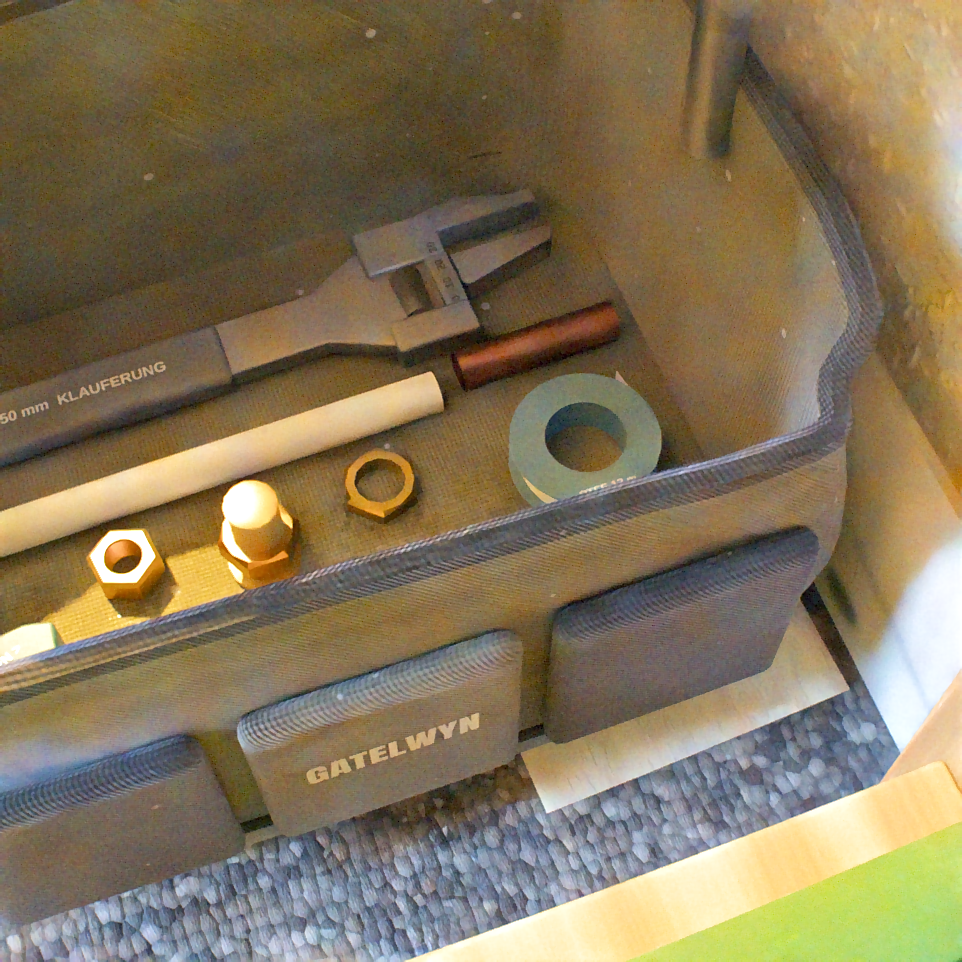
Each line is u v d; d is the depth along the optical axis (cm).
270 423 52.6
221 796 40.0
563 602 39.2
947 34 36.0
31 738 35.3
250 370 53.9
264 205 55.7
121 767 36.8
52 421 52.6
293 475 52.8
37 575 50.9
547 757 48.9
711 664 44.2
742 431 48.0
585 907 32.1
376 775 42.1
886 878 16.9
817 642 50.9
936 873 16.9
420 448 53.3
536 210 57.8
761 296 44.3
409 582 34.9
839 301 38.4
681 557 39.9
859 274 37.7
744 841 32.8
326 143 54.0
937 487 43.1
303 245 57.9
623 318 56.1
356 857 47.2
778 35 45.0
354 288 55.5
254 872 47.0
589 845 47.4
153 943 45.8
